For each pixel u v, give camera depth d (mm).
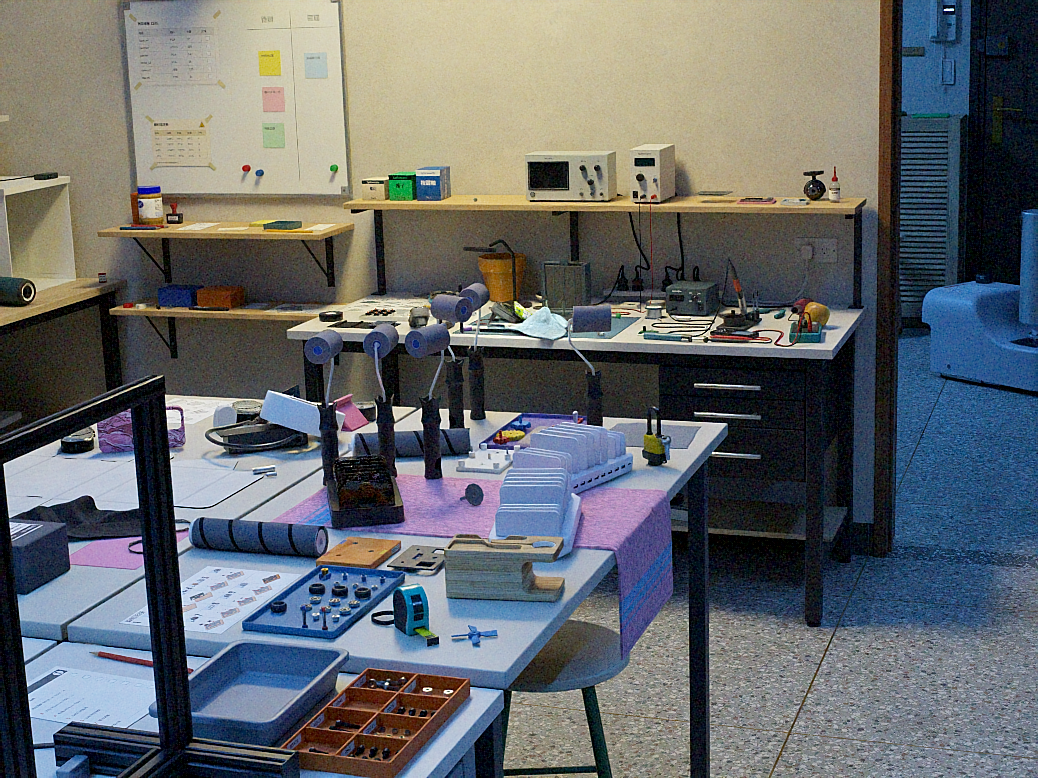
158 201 5290
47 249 5531
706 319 4608
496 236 5073
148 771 1842
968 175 8170
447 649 2225
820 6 4615
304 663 2182
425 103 5055
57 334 5667
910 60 8158
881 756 3629
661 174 4678
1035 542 4977
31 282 5074
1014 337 6880
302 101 5171
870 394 4805
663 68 4796
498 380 5174
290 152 5222
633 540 2675
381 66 5075
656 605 2818
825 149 4696
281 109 5199
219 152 5303
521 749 3727
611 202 4754
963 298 6956
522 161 4995
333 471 2973
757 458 4284
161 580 1846
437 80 5027
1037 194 8099
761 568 4840
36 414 5767
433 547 2610
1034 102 8012
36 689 2183
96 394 5668
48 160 5531
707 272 4884
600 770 3015
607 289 4939
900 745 3678
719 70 4745
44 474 3122
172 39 5269
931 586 4645
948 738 3703
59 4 5391
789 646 4258
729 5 4696
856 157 4673
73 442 3257
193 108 5299
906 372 7219
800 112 4696
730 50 4722
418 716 2045
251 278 5378
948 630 4324
